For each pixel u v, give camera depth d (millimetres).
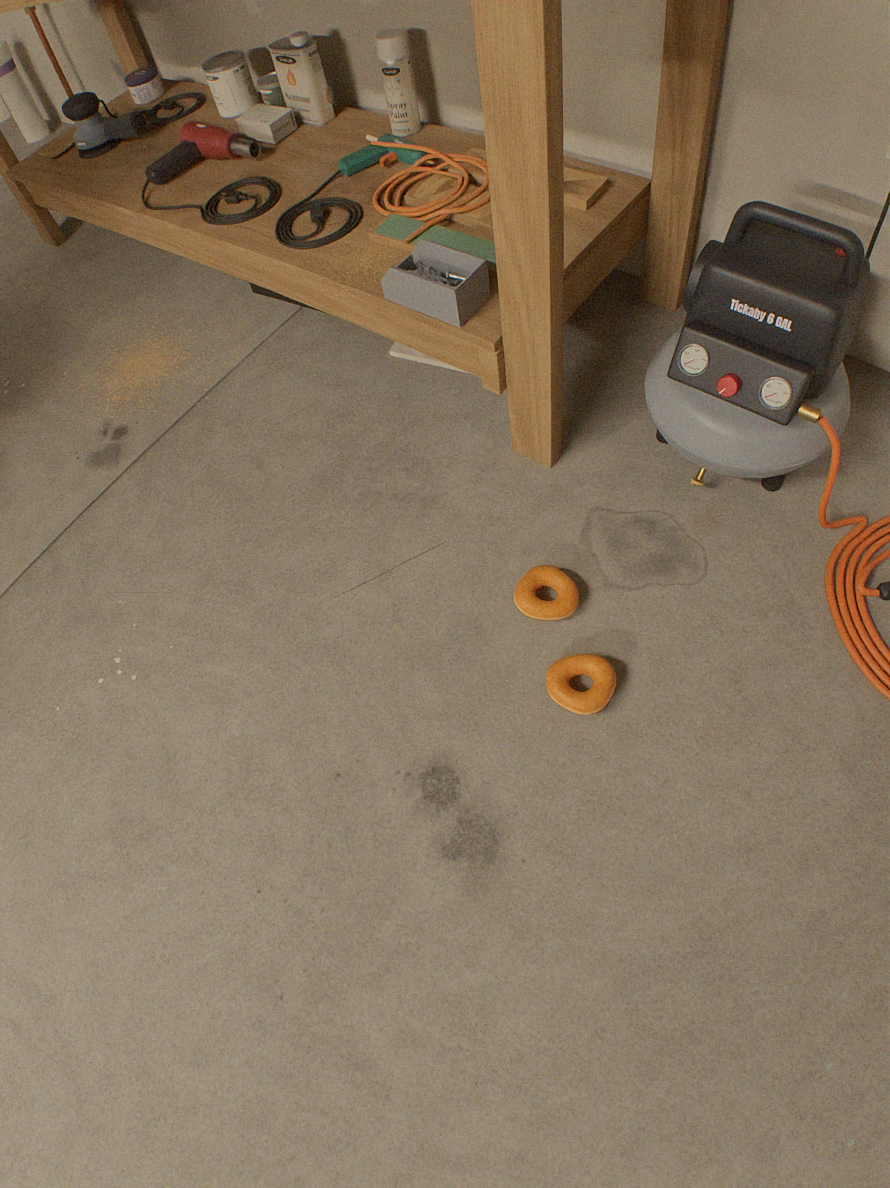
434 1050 812
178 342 1514
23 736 1083
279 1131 782
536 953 854
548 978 838
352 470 1268
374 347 1422
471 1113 774
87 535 1271
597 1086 773
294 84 1357
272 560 1191
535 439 1173
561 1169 734
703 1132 735
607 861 897
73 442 1401
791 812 897
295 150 1382
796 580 1058
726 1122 736
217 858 956
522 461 1232
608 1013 811
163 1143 784
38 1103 814
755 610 1042
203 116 1540
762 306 902
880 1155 691
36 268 1776
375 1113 784
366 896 910
